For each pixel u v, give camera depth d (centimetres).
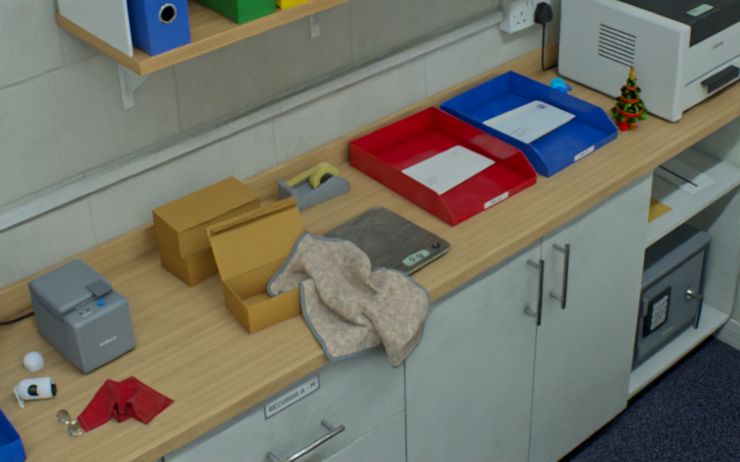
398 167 257.2
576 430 283.5
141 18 179.0
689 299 318.1
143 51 182.2
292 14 197.2
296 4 197.8
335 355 202.6
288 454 208.3
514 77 285.8
